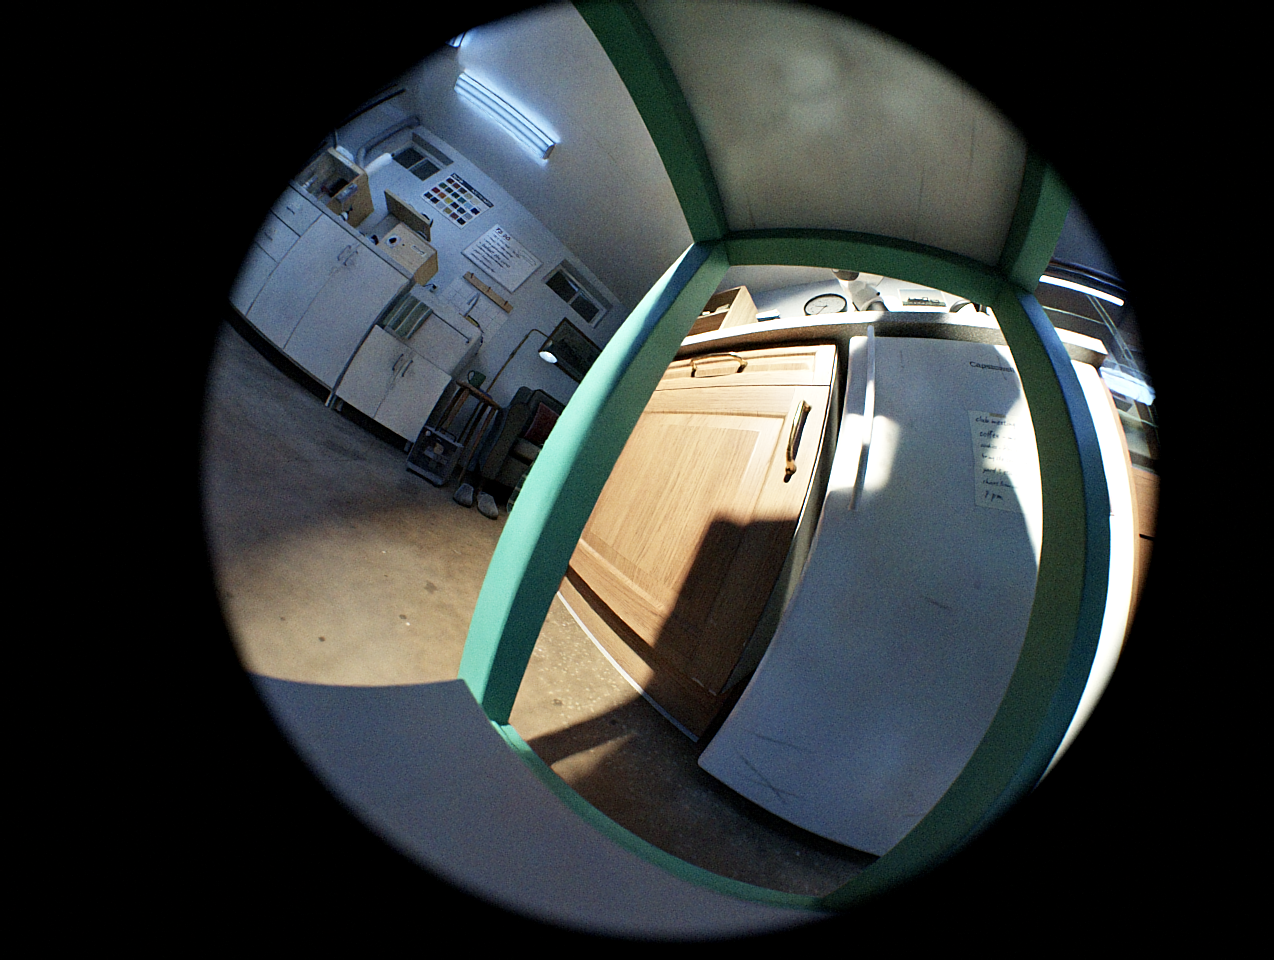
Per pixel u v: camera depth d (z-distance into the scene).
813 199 0.147
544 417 1.705
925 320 0.283
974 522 0.169
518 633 0.131
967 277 0.100
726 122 0.099
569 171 1.016
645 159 0.895
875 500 0.264
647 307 0.191
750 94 0.064
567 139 0.747
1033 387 0.066
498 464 1.225
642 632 0.401
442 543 0.529
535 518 0.141
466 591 0.422
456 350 1.058
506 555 0.139
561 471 0.147
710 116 0.096
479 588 0.467
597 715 0.287
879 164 0.080
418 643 0.208
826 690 0.192
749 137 0.109
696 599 0.381
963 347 0.232
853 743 0.135
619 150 0.843
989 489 0.165
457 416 1.527
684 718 0.326
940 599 0.165
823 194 0.137
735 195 0.178
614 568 0.522
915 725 0.107
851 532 0.268
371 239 0.407
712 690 0.286
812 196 0.145
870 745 0.123
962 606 0.143
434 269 0.895
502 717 0.118
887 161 0.073
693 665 0.322
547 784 0.075
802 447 0.392
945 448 0.223
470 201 0.998
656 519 0.511
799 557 0.422
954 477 0.204
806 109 0.062
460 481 1.187
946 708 0.095
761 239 0.195
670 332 0.192
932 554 0.192
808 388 0.433
